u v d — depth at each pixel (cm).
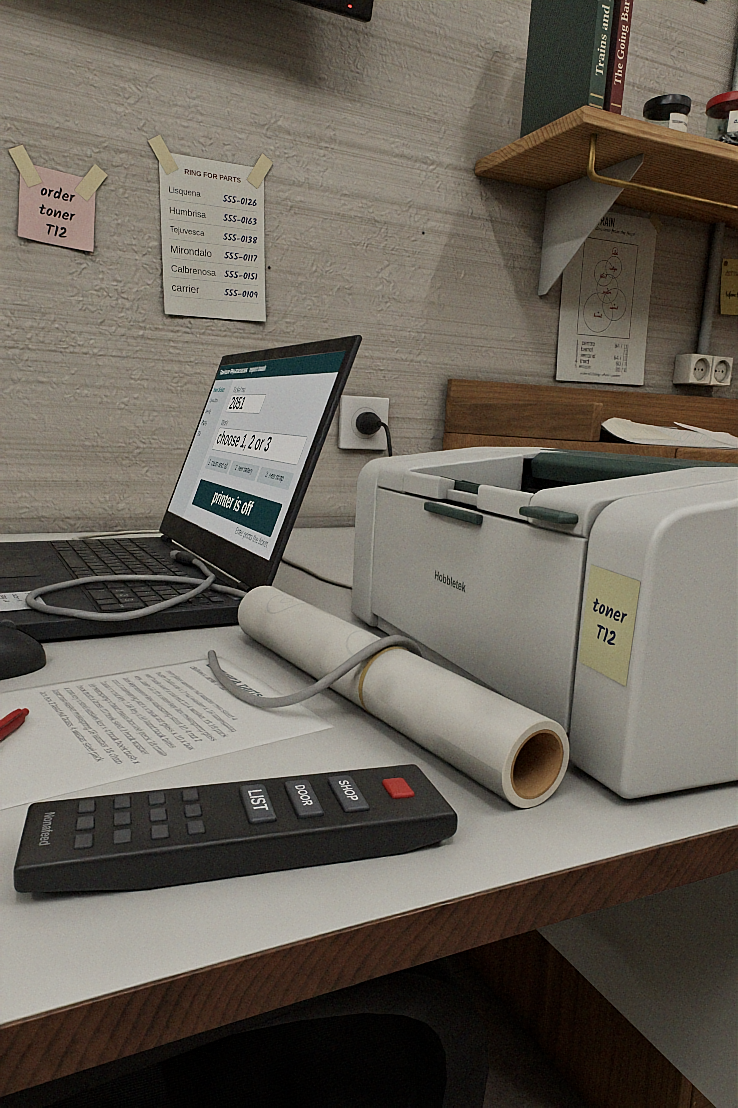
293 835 29.6
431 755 40.6
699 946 65.6
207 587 65.8
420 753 40.8
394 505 58.1
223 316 111.0
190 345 110.0
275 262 113.1
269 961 25.4
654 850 32.8
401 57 115.9
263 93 108.3
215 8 103.8
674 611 34.7
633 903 72.2
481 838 32.8
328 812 31.1
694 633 35.4
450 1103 42.4
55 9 96.1
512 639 43.7
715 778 37.7
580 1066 106.8
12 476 103.1
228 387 89.1
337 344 66.9
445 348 127.9
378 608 61.4
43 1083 24.8
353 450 123.9
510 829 33.6
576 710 38.5
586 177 122.0
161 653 55.5
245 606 58.0
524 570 42.4
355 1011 38.6
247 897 28.1
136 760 38.4
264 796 31.7
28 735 40.8
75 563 76.0
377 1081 52.5
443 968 42.0
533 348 135.4
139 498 110.7
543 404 105.7
